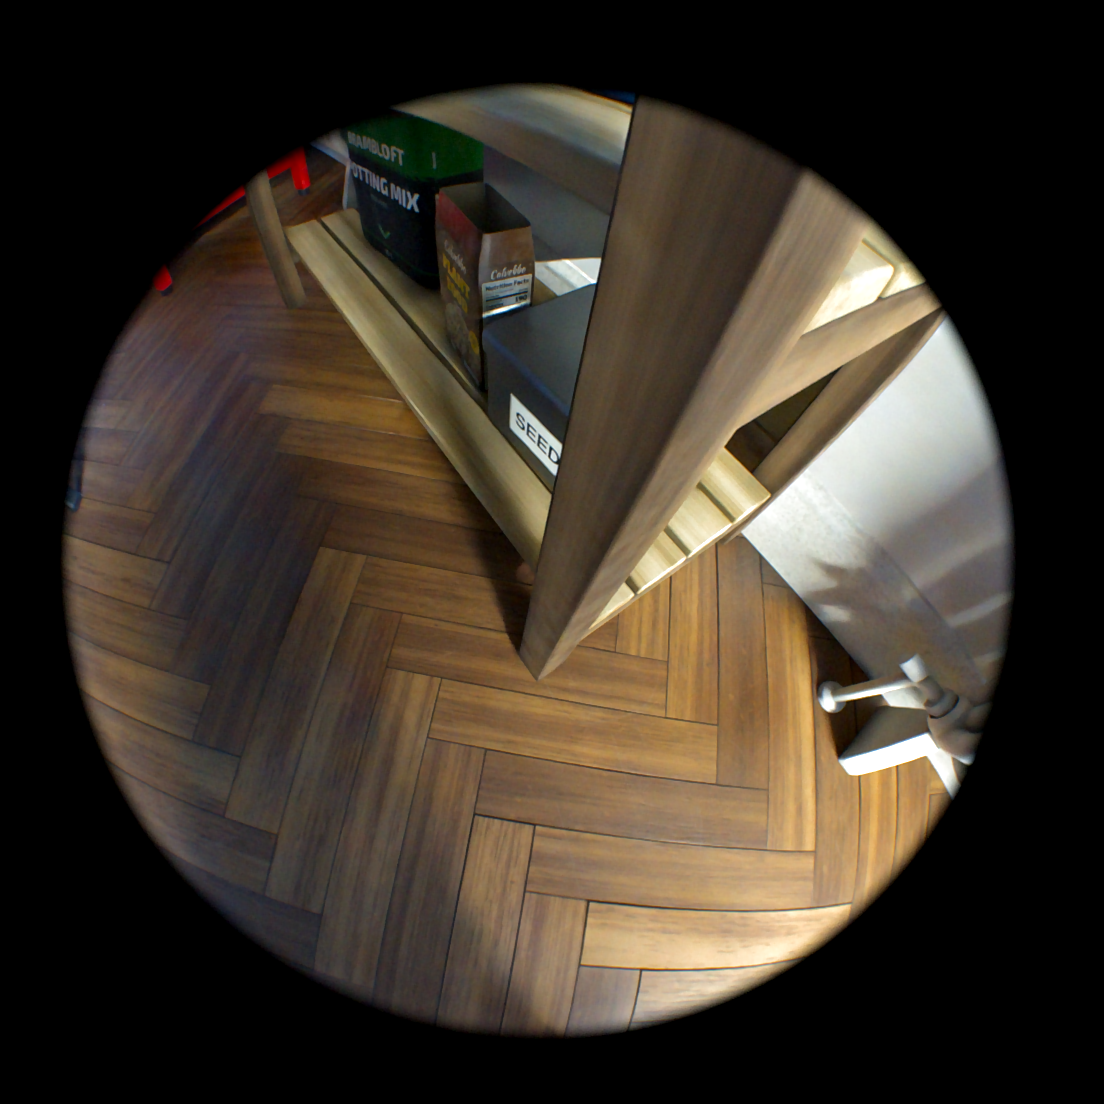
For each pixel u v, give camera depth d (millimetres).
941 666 436
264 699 469
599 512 161
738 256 68
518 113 141
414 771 454
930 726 382
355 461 619
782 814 463
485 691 498
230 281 796
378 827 426
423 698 488
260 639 497
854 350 168
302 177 930
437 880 409
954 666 419
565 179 138
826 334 126
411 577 549
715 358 85
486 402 505
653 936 400
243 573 531
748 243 65
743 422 149
